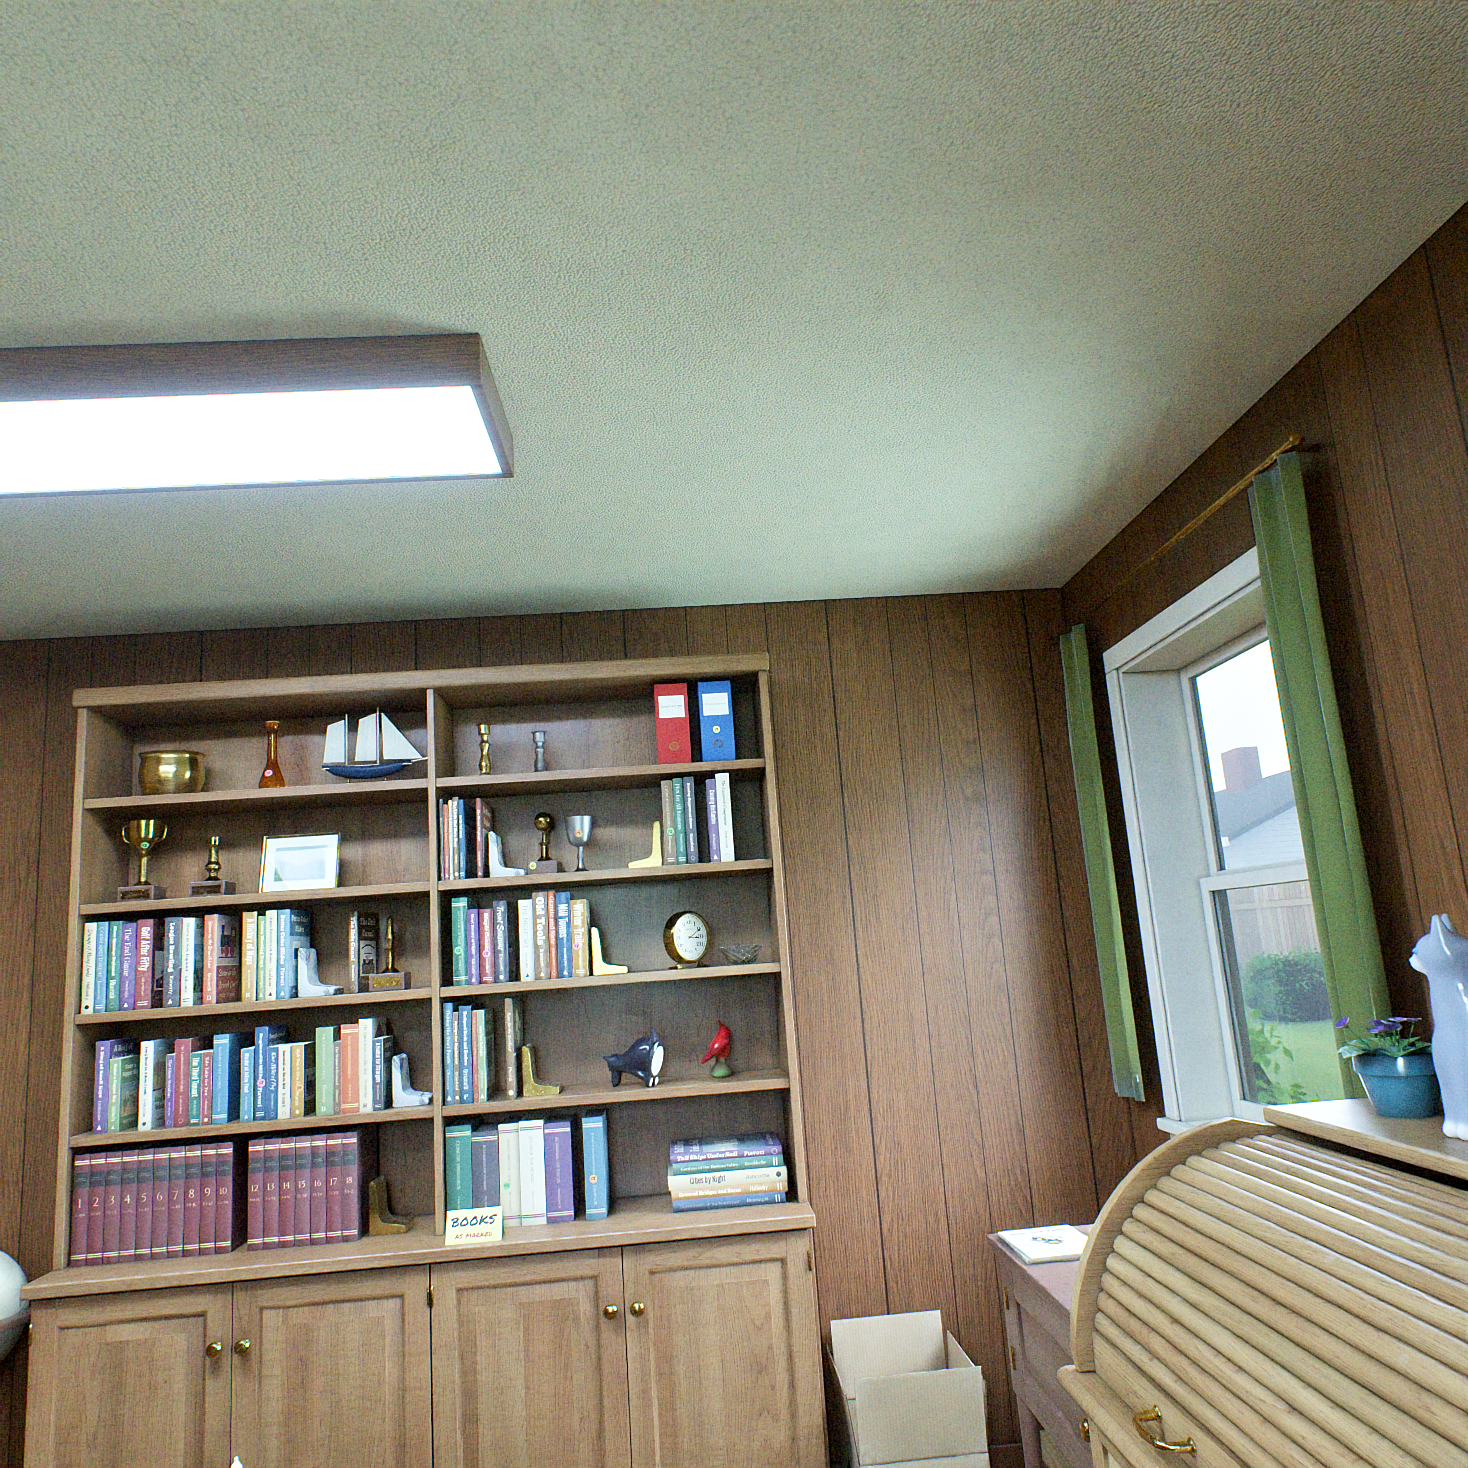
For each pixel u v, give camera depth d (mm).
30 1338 2512
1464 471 1705
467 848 2969
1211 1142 1755
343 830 3146
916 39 1291
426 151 1411
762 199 1548
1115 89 1392
